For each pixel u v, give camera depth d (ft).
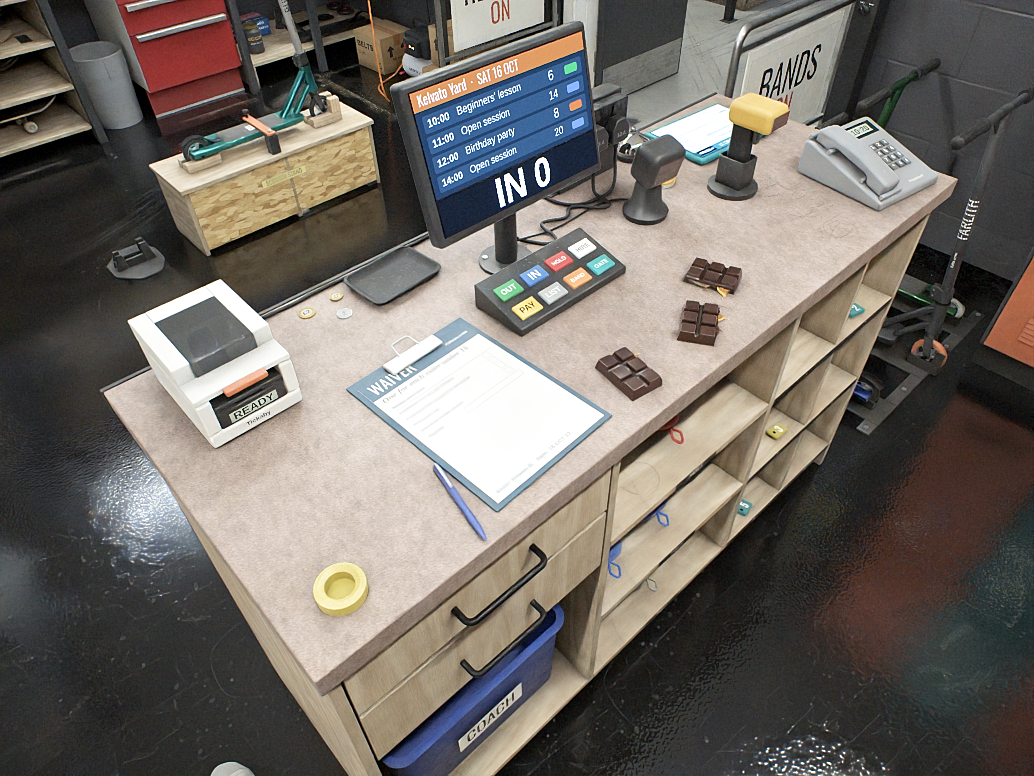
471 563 2.853
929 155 8.499
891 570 6.151
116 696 5.508
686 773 5.051
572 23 3.691
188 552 6.407
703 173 4.974
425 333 3.820
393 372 3.561
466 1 10.043
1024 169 7.845
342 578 2.788
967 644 5.676
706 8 16.382
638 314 3.900
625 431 3.303
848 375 6.159
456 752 4.614
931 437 7.197
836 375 6.162
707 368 3.589
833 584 6.067
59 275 9.447
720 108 5.592
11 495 6.894
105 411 7.667
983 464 6.943
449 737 4.359
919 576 6.105
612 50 12.142
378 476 3.143
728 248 4.327
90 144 12.116
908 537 6.379
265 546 2.900
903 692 5.420
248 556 2.869
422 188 3.423
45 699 5.502
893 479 6.836
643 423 3.336
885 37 8.227
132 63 12.299
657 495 4.253
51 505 6.802
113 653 5.753
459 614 3.071
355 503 3.043
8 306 8.995
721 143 5.181
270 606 2.712
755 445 5.061
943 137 8.290
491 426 3.320
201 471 3.182
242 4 14.576
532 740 5.226
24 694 5.532
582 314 3.909
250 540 2.922
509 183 3.721
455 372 3.582
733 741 5.195
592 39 11.924
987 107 7.817
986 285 8.735
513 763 5.118
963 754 5.105
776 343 4.465
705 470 5.459
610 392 3.483
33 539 6.535
